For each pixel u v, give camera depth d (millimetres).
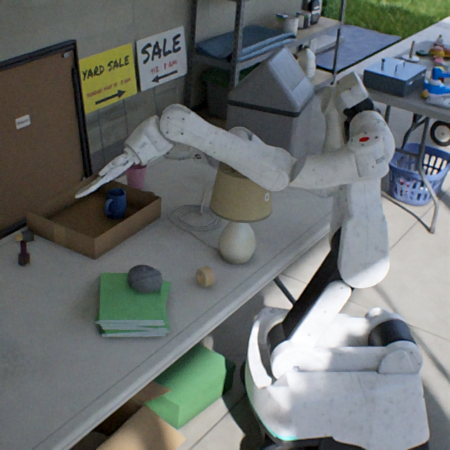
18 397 1912
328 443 2603
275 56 4054
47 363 2032
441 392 3176
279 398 2533
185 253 2549
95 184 2129
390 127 5636
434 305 3722
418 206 4598
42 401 1907
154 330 2141
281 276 3851
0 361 2022
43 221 2533
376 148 2094
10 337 2111
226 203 2381
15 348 2073
